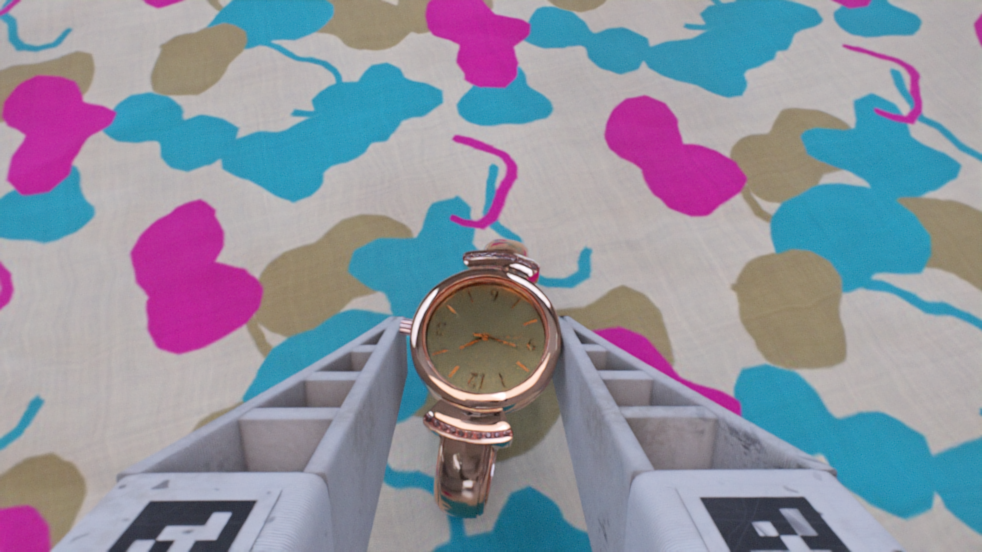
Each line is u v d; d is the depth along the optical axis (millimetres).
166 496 61
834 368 157
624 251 176
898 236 179
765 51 222
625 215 183
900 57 220
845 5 236
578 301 168
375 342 120
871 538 55
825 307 166
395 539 136
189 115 206
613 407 83
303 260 175
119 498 61
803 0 238
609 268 173
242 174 192
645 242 178
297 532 57
